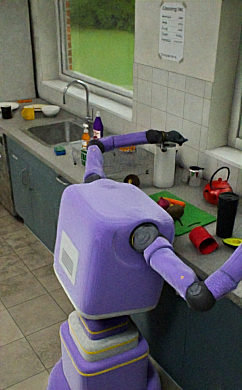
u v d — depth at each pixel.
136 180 2.365
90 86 3.647
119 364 1.942
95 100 3.400
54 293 3.051
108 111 3.196
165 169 2.372
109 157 2.768
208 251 1.865
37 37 3.862
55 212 3.016
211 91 2.309
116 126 3.166
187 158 2.607
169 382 2.389
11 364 2.500
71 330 2.047
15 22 3.785
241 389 1.811
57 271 1.926
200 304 1.307
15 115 3.651
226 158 2.343
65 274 1.831
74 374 1.995
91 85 3.629
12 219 3.962
